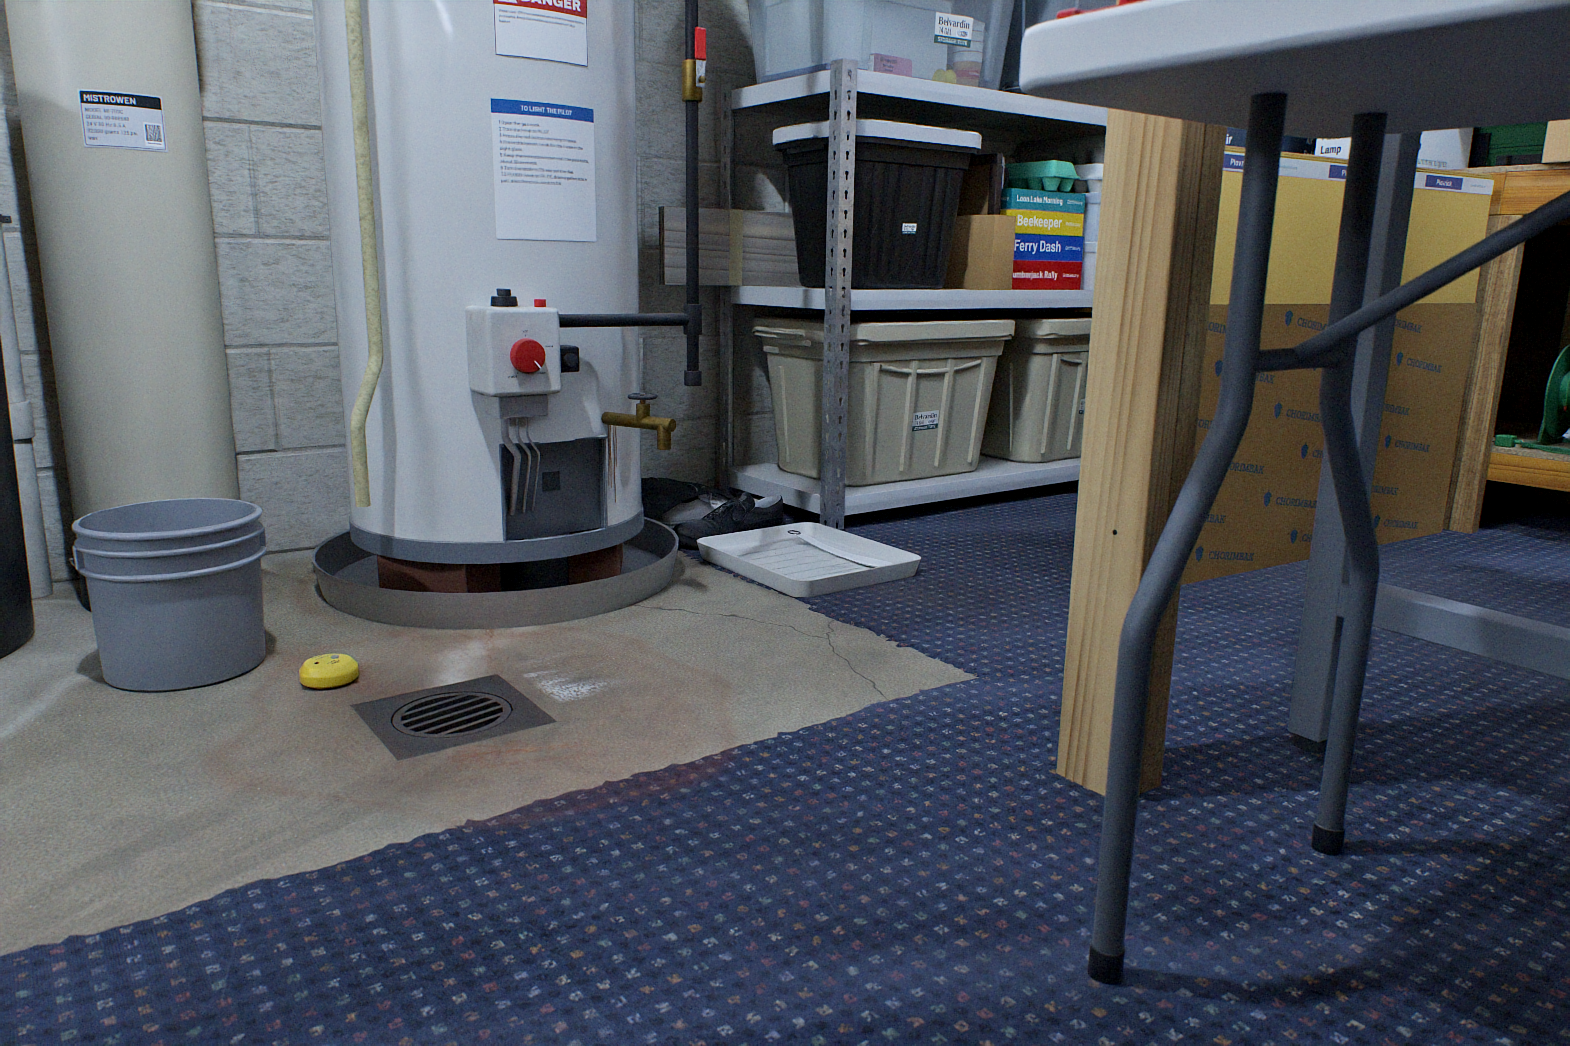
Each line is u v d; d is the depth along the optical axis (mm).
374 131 1628
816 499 2393
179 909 974
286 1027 821
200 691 1462
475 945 923
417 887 1007
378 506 1781
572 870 1040
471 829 1112
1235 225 1909
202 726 1353
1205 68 703
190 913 961
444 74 1592
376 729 1354
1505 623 1128
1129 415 1119
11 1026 817
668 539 2125
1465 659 1656
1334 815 1083
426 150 1616
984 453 2921
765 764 1268
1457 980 900
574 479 1826
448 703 1446
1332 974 905
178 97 1673
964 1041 819
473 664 1577
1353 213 899
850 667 1591
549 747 1312
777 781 1226
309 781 1216
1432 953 935
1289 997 875
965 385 2584
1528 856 1095
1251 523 2100
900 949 928
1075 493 2841
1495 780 1259
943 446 2587
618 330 1830
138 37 1609
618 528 1890
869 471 2471
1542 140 2559
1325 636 1291
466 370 1689
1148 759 1208
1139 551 1129
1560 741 1369
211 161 1951
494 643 1665
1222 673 1581
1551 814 1182
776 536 2277
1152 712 1195
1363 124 884
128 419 1696
